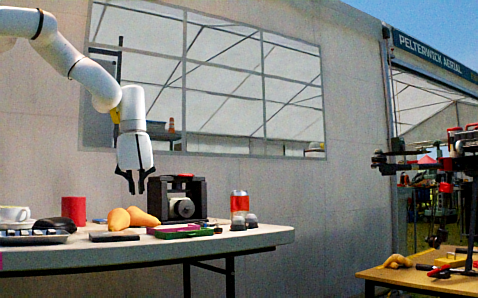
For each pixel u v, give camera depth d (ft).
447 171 4.519
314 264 6.954
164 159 5.456
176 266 5.355
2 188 4.122
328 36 7.989
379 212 8.341
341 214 7.542
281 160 6.749
